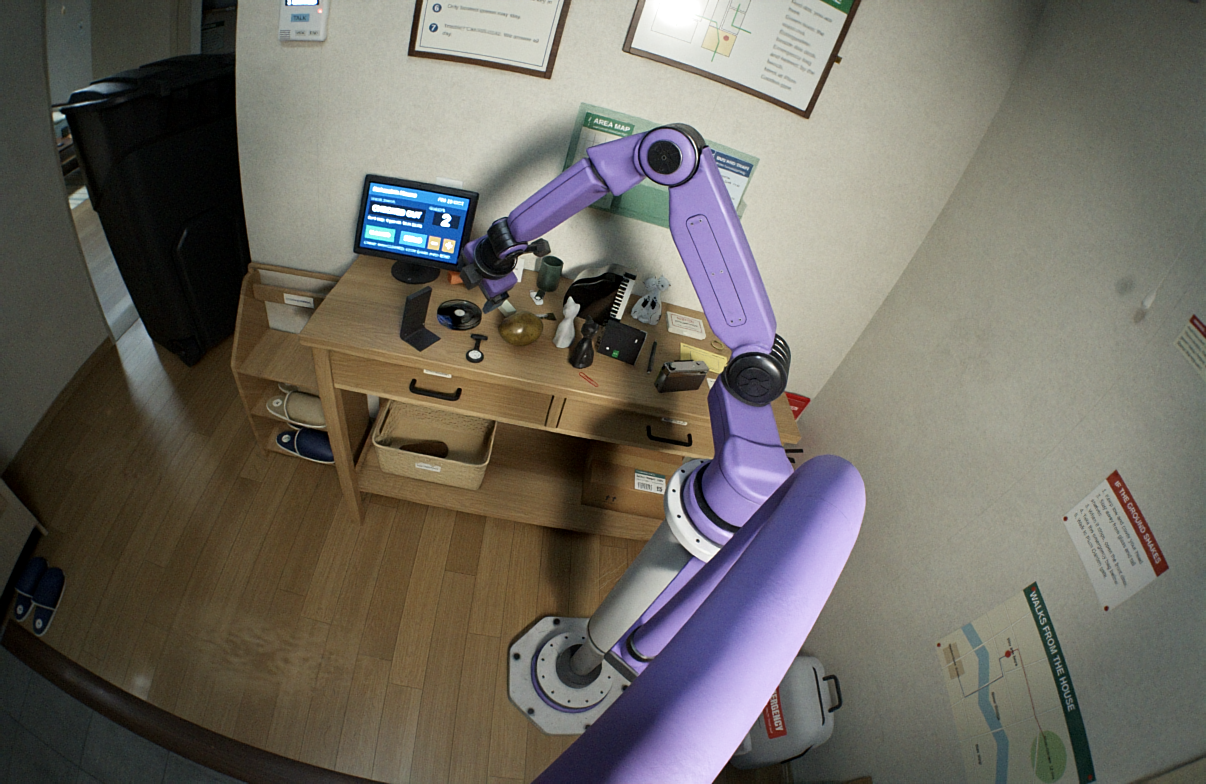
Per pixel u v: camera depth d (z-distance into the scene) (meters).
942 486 0.959
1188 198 0.369
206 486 1.309
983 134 0.889
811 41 0.801
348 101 0.903
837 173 1.027
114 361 1.466
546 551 1.564
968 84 0.806
